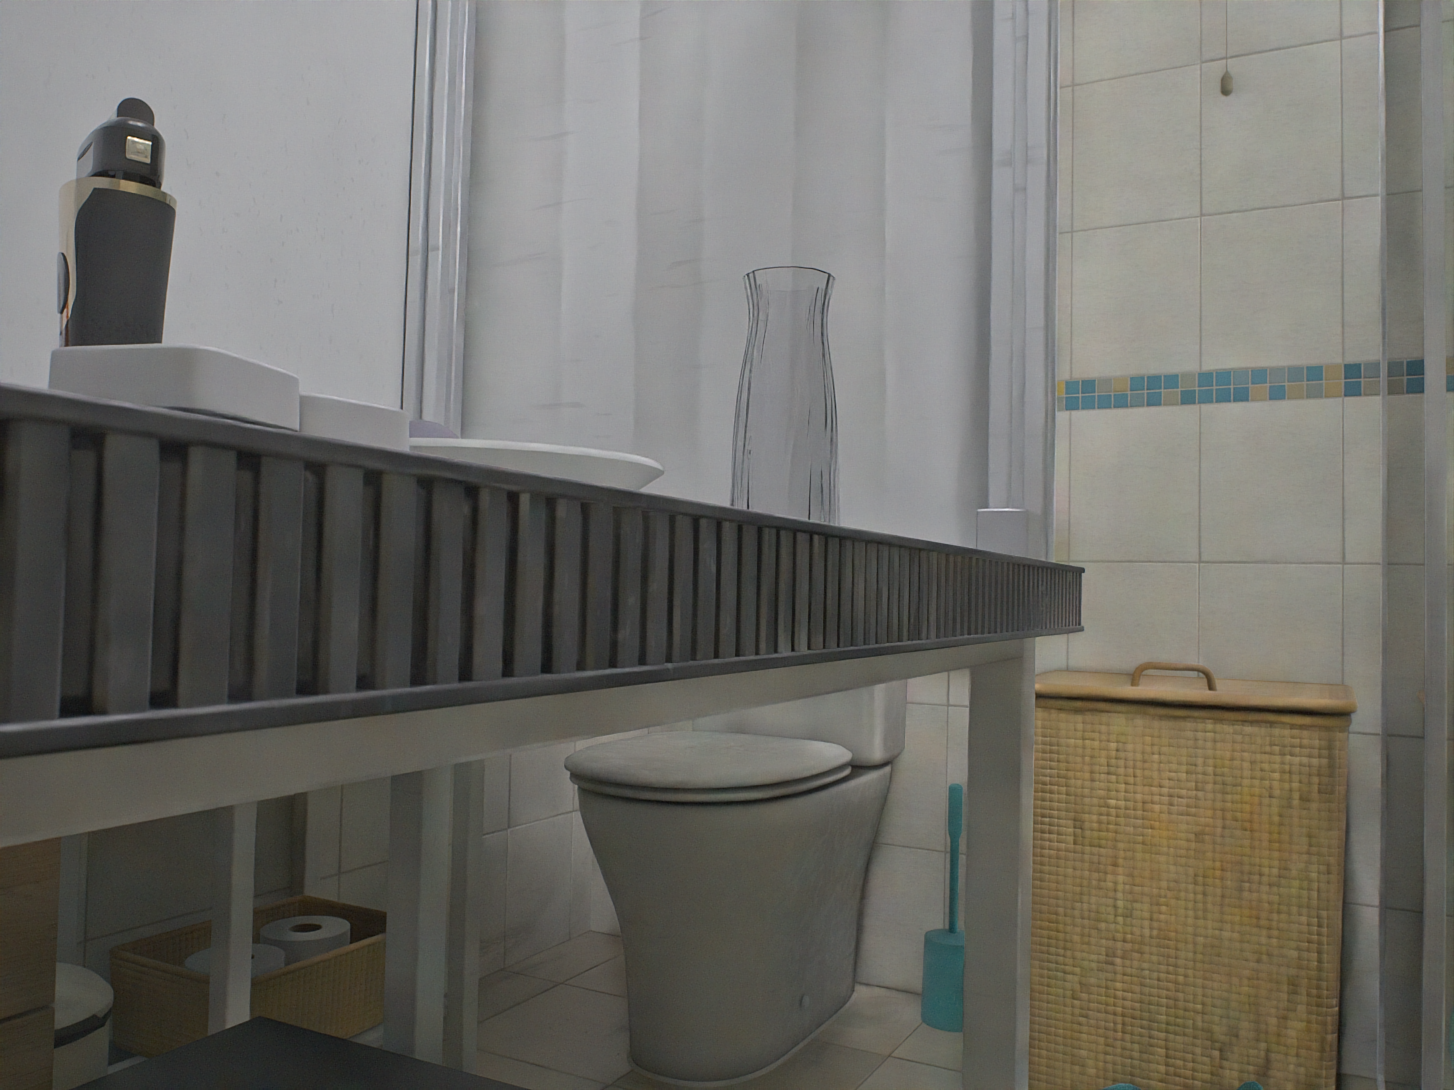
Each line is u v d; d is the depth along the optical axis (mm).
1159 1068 1496
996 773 813
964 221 901
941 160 911
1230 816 1463
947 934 1873
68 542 143
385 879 1822
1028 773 823
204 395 247
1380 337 1707
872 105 937
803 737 1933
